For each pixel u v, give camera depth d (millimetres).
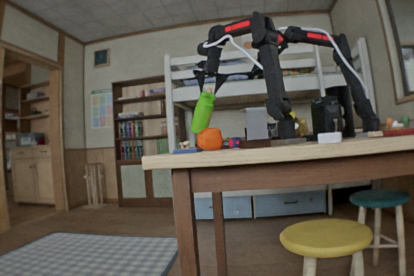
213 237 2184
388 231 1756
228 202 2638
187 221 759
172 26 3809
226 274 1403
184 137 3650
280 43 1128
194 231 771
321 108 846
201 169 774
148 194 3494
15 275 1364
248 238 2089
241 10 3493
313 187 2512
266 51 906
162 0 3068
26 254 1737
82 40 3934
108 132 3932
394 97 2030
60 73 3417
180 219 762
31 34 2868
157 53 3853
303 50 2571
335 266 1400
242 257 1723
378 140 634
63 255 1785
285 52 2599
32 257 1692
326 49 3474
